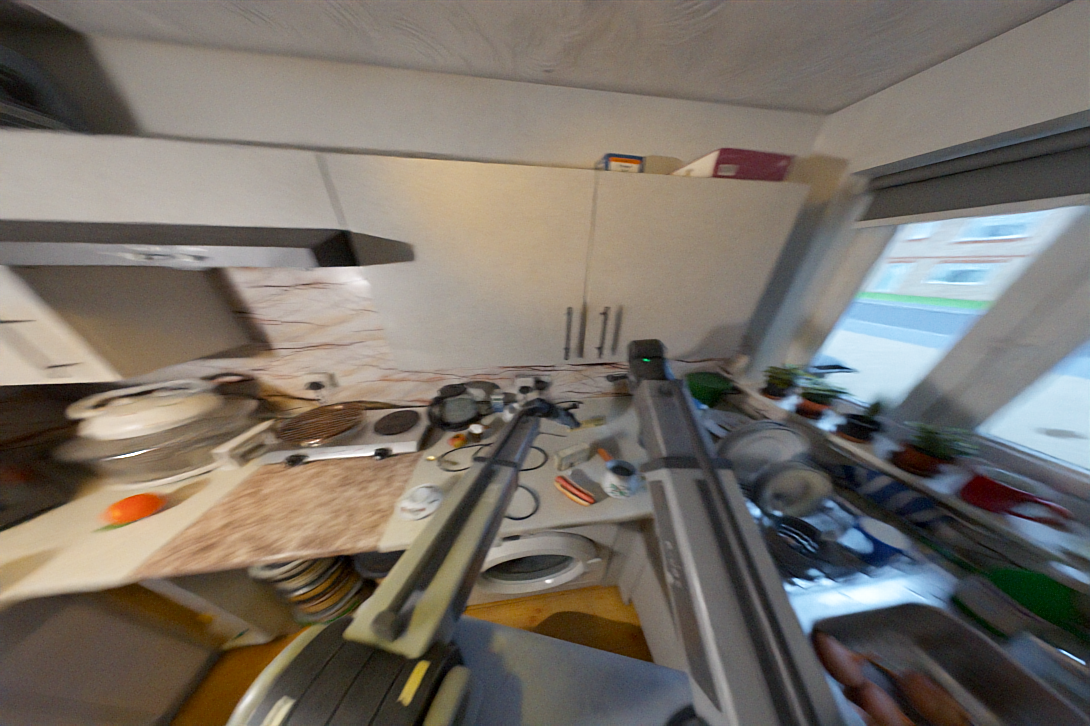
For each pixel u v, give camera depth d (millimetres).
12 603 494
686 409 334
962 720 410
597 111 690
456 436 886
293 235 447
